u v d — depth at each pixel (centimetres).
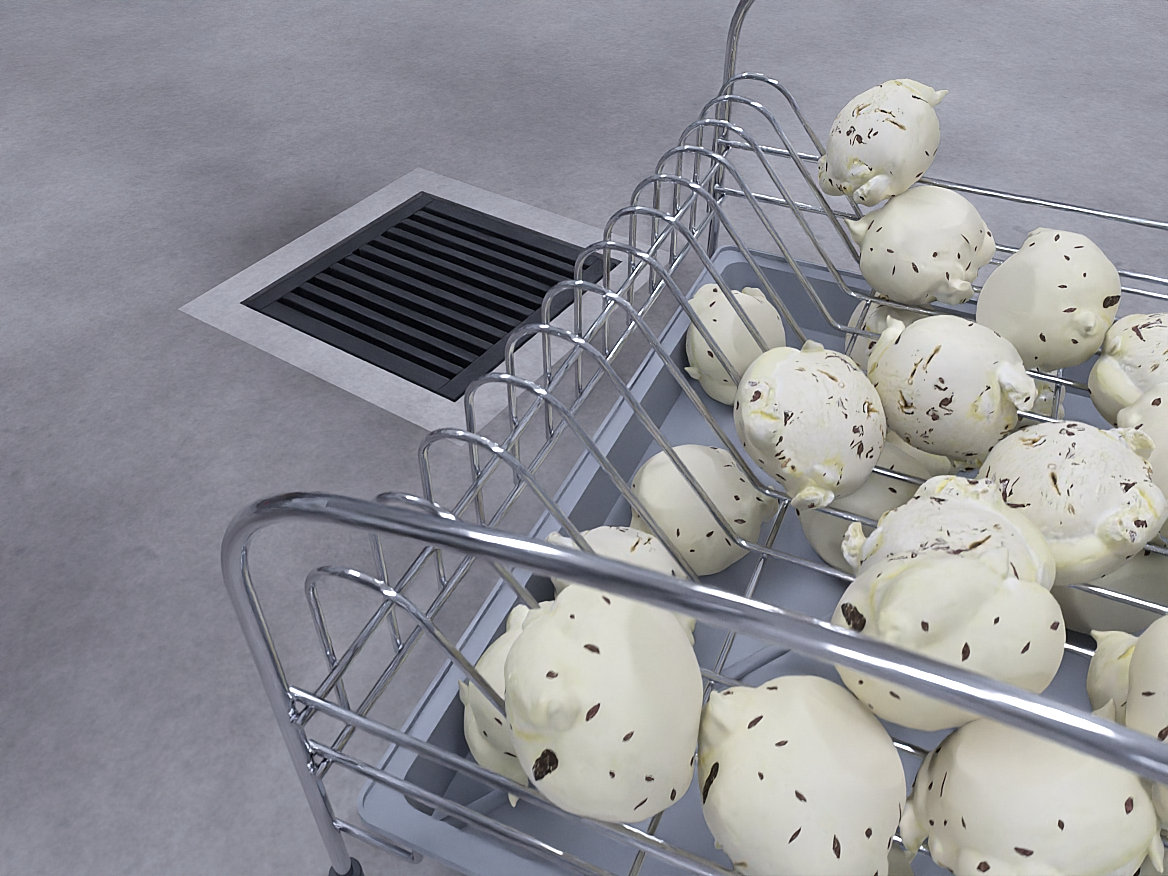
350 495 56.4
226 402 62.6
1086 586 38.4
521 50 106.2
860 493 44.8
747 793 26.9
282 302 71.9
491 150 88.6
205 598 50.9
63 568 52.5
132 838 41.5
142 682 47.2
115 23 112.7
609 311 47.5
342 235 77.7
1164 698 26.0
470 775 29.2
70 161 87.3
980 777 27.4
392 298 72.3
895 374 40.9
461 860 34.4
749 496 46.4
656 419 56.2
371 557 52.9
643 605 28.2
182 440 59.9
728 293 44.8
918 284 50.3
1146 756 16.3
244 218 79.8
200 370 65.0
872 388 40.8
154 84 99.8
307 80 100.4
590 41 108.0
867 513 44.7
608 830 27.8
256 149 88.9
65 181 84.6
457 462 58.4
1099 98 96.4
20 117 94.1
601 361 37.1
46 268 74.4
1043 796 26.1
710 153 48.1
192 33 110.3
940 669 17.4
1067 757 26.8
